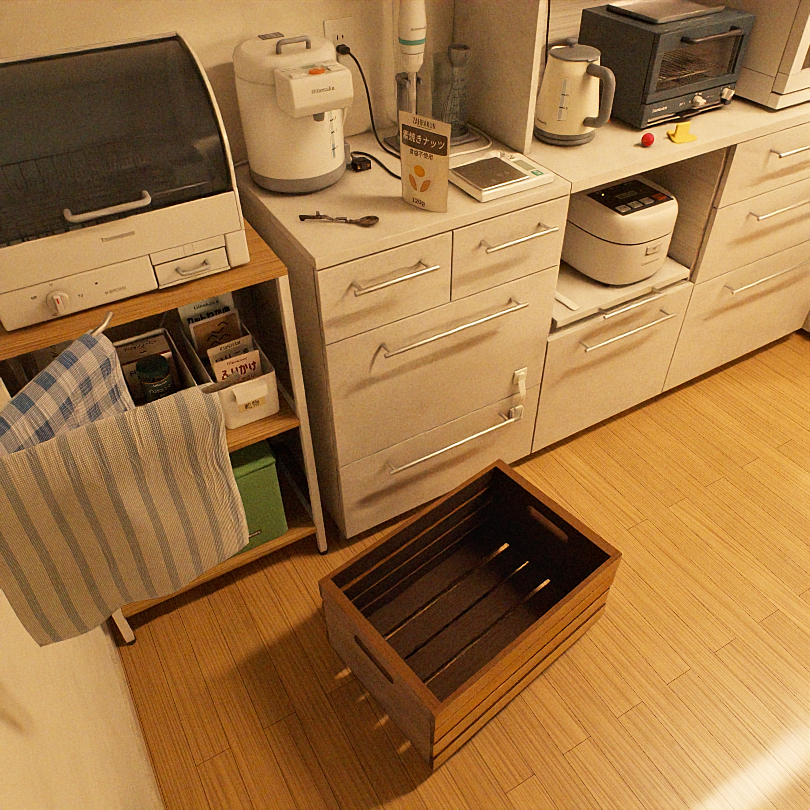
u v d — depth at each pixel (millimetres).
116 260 1168
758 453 2142
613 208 1784
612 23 1656
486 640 1630
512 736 1527
